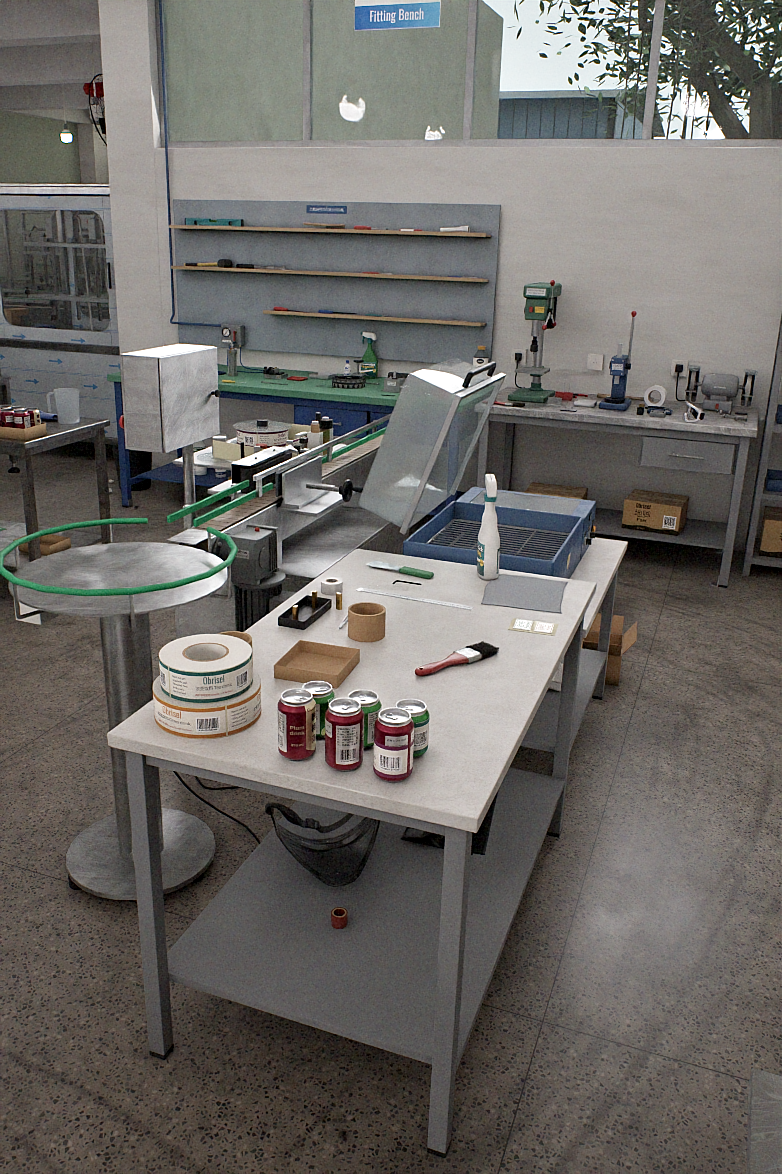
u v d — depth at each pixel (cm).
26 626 416.3
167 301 624.9
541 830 248.9
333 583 243.0
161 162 596.2
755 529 496.1
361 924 213.2
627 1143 184.9
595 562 324.3
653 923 245.7
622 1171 179.2
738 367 516.3
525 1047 206.7
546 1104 193.1
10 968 224.4
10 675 370.7
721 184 491.9
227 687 173.0
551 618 232.7
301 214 570.5
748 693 373.2
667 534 510.1
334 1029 185.6
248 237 586.7
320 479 323.2
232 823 282.5
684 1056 205.3
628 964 231.4
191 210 594.3
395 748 157.9
